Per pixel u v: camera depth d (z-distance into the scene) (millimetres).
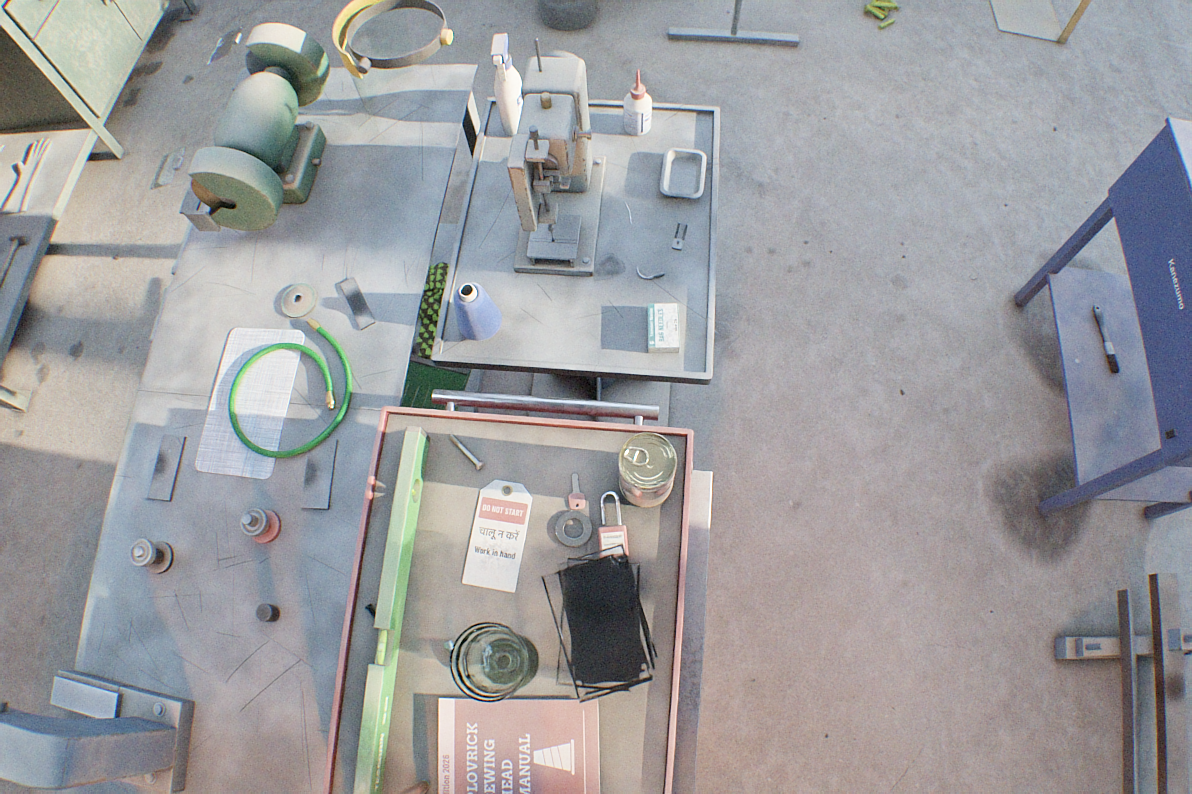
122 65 2320
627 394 2050
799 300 2161
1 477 1991
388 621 880
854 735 1731
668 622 927
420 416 1032
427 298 1904
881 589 1861
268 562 1095
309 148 1314
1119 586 1838
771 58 2516
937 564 1880
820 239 2237
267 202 1158
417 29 2605
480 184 1387
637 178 1385
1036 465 1970
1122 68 2548
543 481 995
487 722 873
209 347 1230
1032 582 1853
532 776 850
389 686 881
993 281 2182
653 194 1371
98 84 2212
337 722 878
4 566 1887
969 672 1776
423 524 975
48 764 694
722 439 2013
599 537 949
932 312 2144
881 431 2014
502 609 935
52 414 2067
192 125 2478
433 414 1021
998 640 1802
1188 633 1318
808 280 2185
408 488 940
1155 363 1418
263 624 1060
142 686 1020
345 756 867
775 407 2044
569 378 2069
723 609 1853
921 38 2568
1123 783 1558
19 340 2170
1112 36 2618
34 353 2150
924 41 2562
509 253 1330
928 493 1949
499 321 1251
